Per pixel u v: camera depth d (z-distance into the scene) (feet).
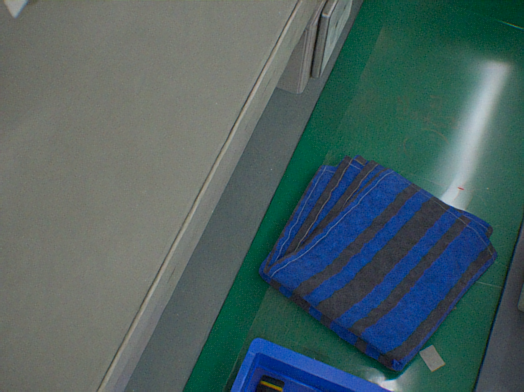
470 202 3.766
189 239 1.813
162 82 1.902
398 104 3.997
